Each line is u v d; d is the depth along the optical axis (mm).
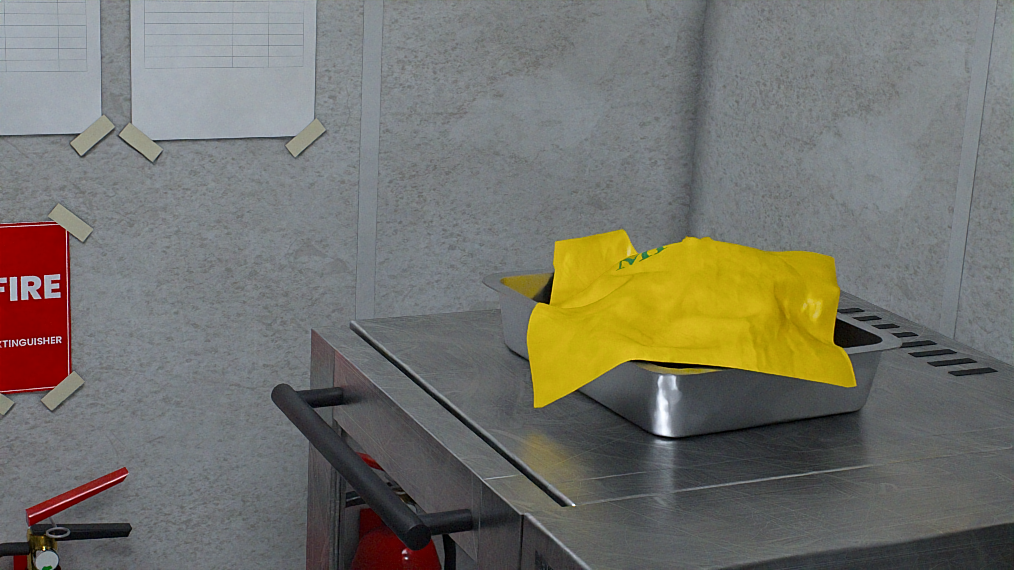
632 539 1184
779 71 2051
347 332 1636
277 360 2071
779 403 1419
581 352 1406
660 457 1342
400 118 2055
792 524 1225
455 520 1302
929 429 1441
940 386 1557
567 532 1190
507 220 2154
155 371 2008
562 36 2118
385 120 2048
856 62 1911
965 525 1241
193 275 1997
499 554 1266
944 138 1782
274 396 1563
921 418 1467
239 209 1999
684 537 1192
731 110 2154
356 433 1545
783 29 2037
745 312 1440
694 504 1252
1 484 1966
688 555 1163
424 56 2047
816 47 1979
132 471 2029
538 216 2171
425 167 2086
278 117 1987
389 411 1462
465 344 1606
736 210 2158
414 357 1559
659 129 2213
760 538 1198
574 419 1418
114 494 2028
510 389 1485
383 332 1630
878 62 1875
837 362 1392
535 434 1378
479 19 2065
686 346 1396
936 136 1794
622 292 1490
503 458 1333
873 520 1241
